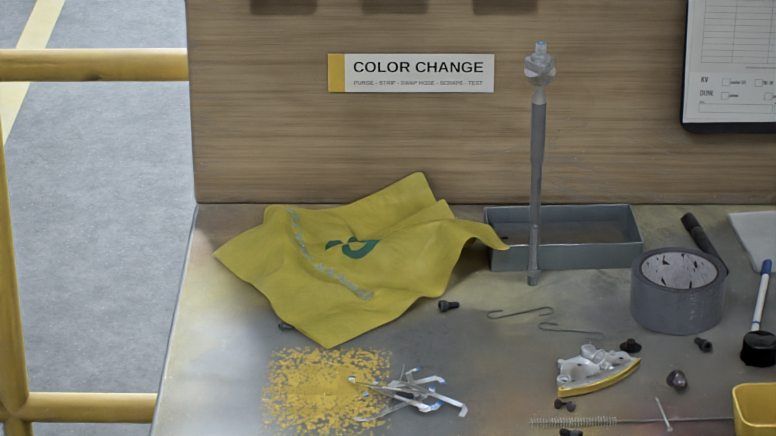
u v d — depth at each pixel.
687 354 2.121
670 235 2.364
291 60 2.348
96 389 3.725
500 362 2.109
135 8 5.476
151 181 4.512
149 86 4.993
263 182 2.424
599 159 2.403
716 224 2.389
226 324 2.183
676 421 2.004
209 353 2.128
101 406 2.675
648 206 2.432
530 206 2.209
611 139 2.391
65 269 4.143
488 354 2.124
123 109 4.869
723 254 2.321
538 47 2.116
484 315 2.198
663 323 2.153
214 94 2.370
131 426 3.612
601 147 2.396
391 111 2.377
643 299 2.158
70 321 3.951
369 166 2.412
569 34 2.328
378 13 2.319
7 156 4.634
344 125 2.387
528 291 2.245
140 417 2.677
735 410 1.951
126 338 3.892
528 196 2.428
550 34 2.328
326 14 2.320
